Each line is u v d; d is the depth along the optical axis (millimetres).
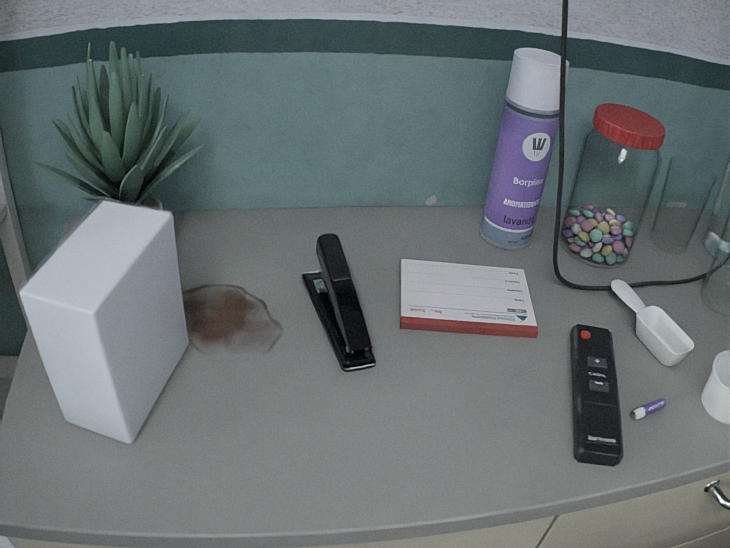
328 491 476
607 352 604
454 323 635
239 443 505
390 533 459
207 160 742
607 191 863
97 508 432
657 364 618
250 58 676
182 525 433
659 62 749
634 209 878
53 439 477
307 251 727
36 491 431
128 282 444
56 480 444
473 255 748
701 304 707
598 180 849
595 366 585
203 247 717
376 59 701
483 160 803
